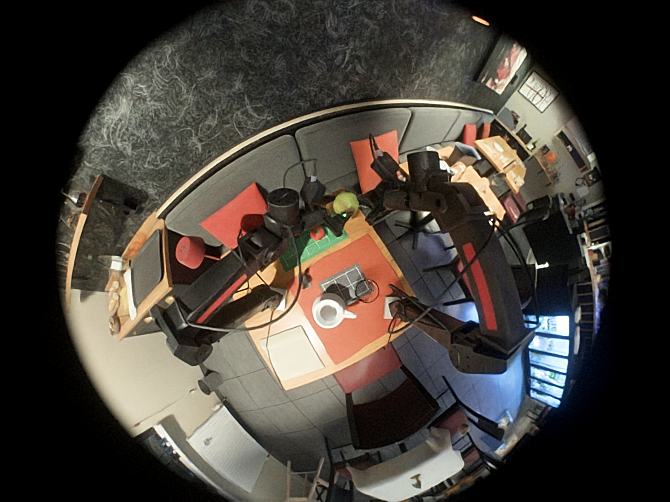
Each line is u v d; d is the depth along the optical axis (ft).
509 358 0.205
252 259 0.747
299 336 1.588
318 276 1.810
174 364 2.230
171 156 1.110
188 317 0.413
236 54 0.563
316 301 1.612
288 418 2.876
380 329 1.620
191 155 1.343
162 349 2.154
